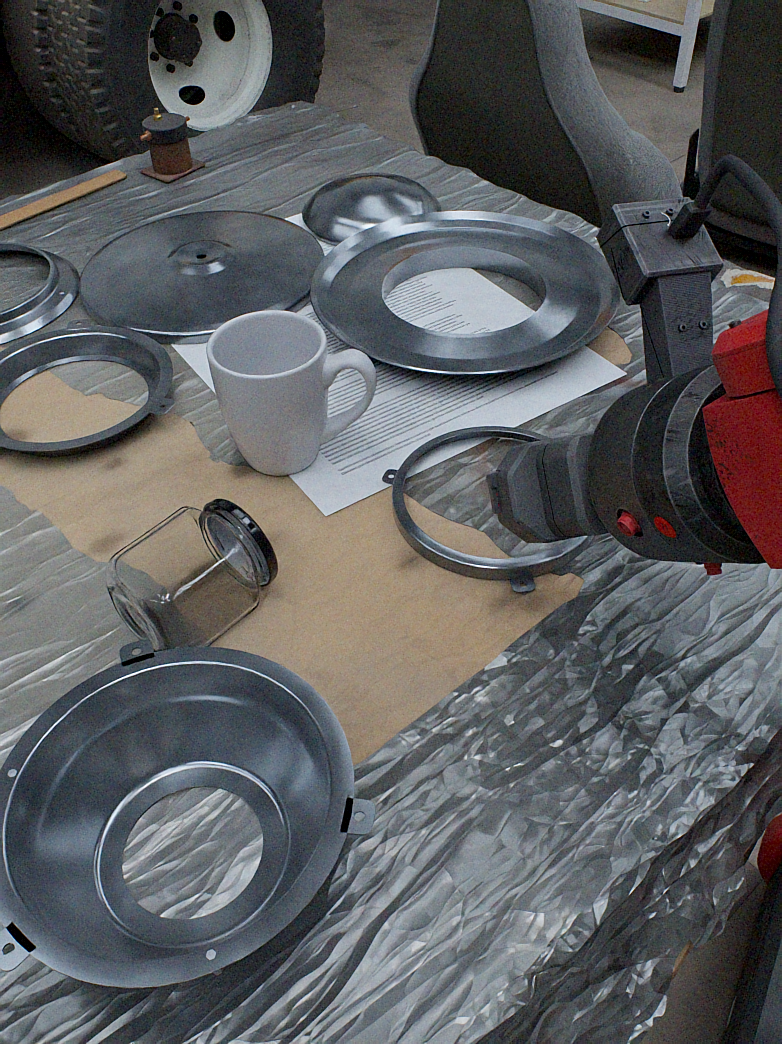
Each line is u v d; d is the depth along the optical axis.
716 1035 1.147
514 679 0.564
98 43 2.330
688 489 0.375
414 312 0.857
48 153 3.081
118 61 2.379
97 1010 0.436
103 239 0.975
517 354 0.776
